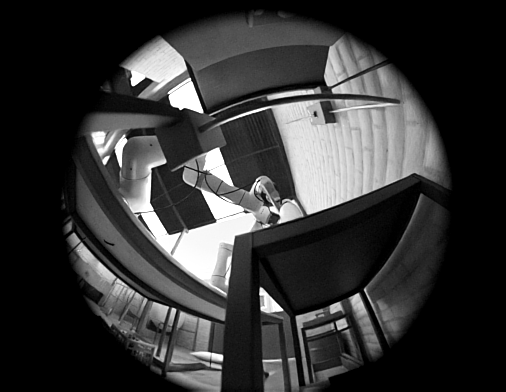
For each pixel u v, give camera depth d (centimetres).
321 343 78.9
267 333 182.1
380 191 20.7
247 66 21.9
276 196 51.8
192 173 66.4
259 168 287.4
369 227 27.5
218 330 203.8
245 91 36.0
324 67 22.9
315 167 124.8
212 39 9.0
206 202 324.8
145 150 27.0
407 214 22.8
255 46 14.0
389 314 27.8
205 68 18.2
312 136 100.8
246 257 20.7
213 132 27.8
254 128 249.1
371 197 20.7
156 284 34.2
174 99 200.6
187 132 17.7
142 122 8.8
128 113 5.6
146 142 26.8
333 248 30.3
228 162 273.7
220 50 12.9
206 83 24.5
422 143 13.2
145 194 35.1
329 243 29.0
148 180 34.3
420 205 19.2
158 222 357.3
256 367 6.1
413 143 16.4
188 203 325.2
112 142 192.8
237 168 287.7
